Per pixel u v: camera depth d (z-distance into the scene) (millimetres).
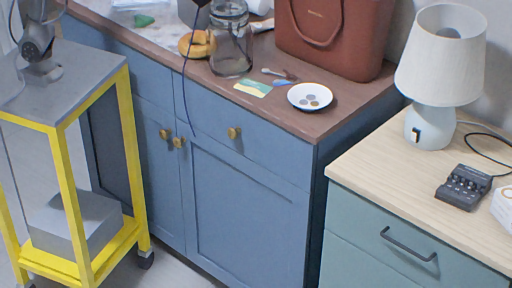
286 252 2210
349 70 1978
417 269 1834
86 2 2286
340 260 2020
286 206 2092
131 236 2559
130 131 2308
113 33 2185
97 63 2135
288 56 2082
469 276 1728
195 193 2374
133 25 2195
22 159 3163
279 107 1926
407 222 1771
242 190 2193
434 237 1737
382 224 1833
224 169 2198
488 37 1848
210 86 2011
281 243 2202
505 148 1889
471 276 1724
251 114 1969
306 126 1872
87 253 2314
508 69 1857
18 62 2142
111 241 2521
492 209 1727
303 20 1968
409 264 1844
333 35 1917
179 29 2178
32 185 3053
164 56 2087
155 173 2475
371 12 1837
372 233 1875
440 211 1740
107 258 2470
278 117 1898
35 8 1938
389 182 1808
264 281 2376
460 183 1782
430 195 1776
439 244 1738
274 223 2173
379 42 1928
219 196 2292
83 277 2371
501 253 1650
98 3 2281
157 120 2285
